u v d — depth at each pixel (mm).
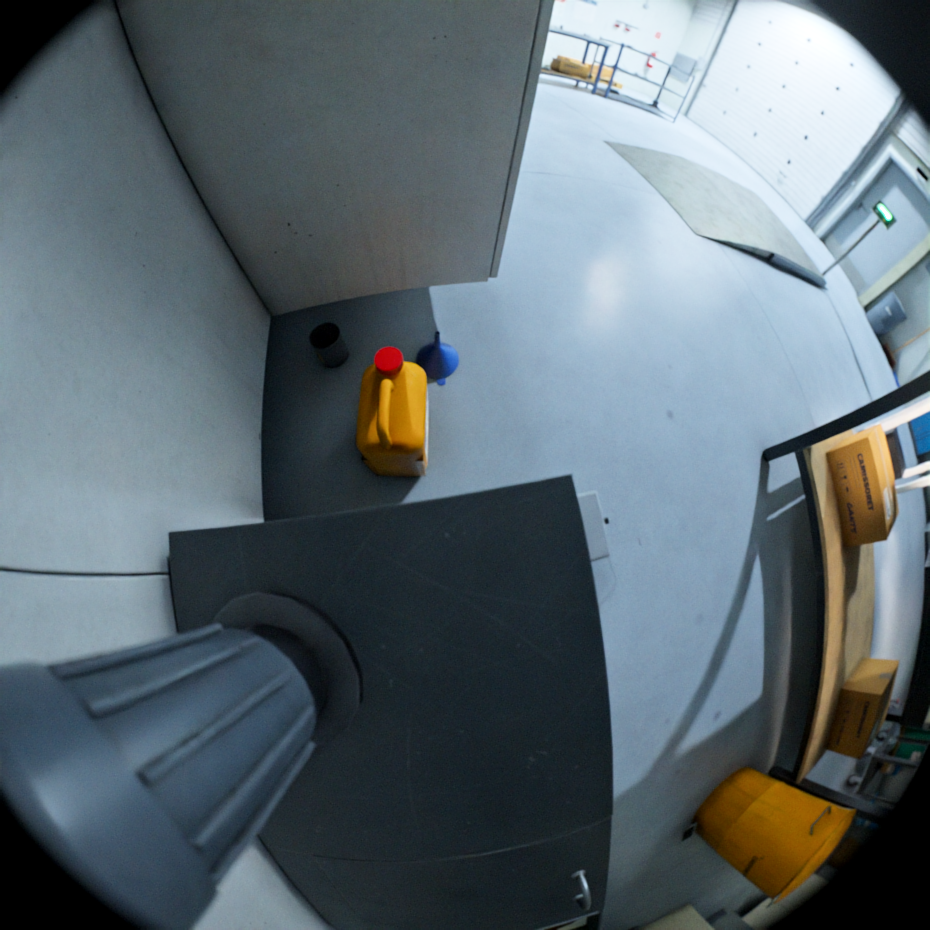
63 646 99
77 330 164
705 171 1459
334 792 201
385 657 256
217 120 226
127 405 251
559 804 202
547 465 779
